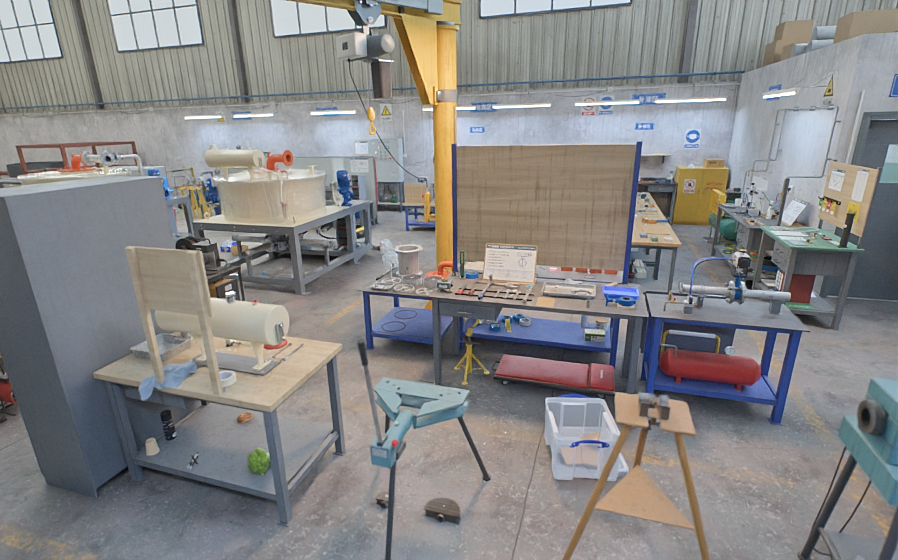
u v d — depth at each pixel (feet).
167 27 41.397
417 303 18.993
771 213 20.094
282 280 20.371
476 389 12.777
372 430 11.173
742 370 11.132
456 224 13.764
